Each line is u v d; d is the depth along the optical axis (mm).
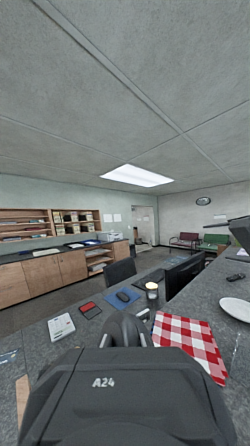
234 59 519
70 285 1918
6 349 530
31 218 1833
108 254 2506
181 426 54
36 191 1861
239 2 379
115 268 1204
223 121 865
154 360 91
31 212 1827
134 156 1313
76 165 1475
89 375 81
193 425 54
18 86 590
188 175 2009
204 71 558
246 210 2547
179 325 369
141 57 501
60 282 1772
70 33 427
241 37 455
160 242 4175
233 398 223
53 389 80
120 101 686
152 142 1078
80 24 410
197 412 59
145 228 4503
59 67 523
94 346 528
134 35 439
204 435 51
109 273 1149
